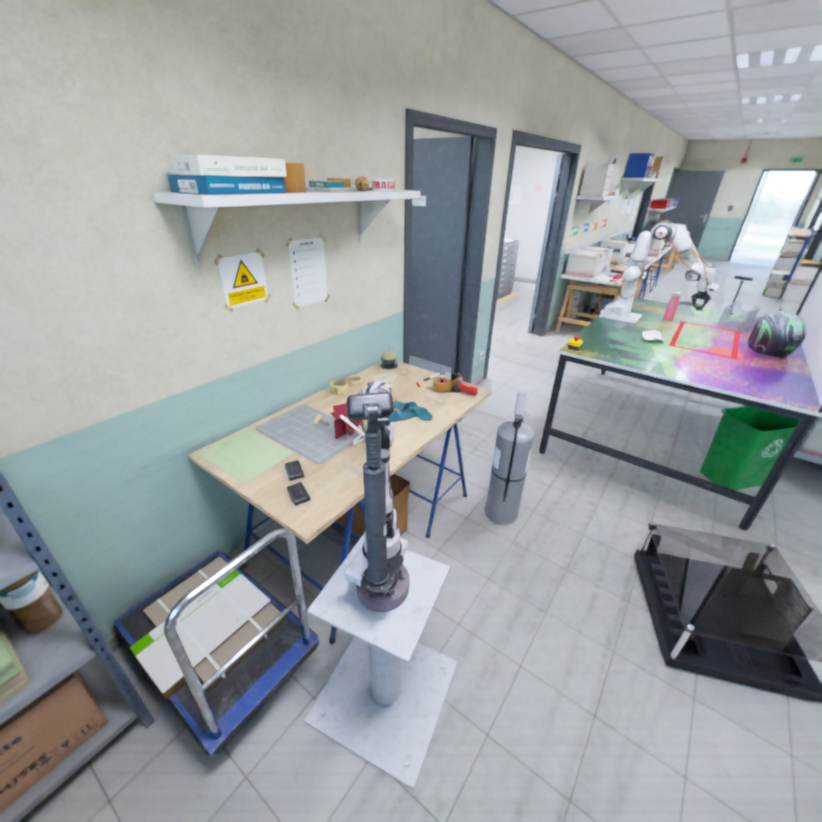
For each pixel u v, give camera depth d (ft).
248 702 4.603
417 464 9.459
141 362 4.807
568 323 18.771
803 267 19.198
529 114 10.487
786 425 8.533
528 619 6.176
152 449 5.234
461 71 7.819
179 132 4.397
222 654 4.937
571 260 16.366
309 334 6.779
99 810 4.252
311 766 4.596
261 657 5.028
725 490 7.753
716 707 5.185
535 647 5.809
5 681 3.579
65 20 3.473
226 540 6.708
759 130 25.934
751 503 7.577
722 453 8.756
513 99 9.640
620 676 5.489
